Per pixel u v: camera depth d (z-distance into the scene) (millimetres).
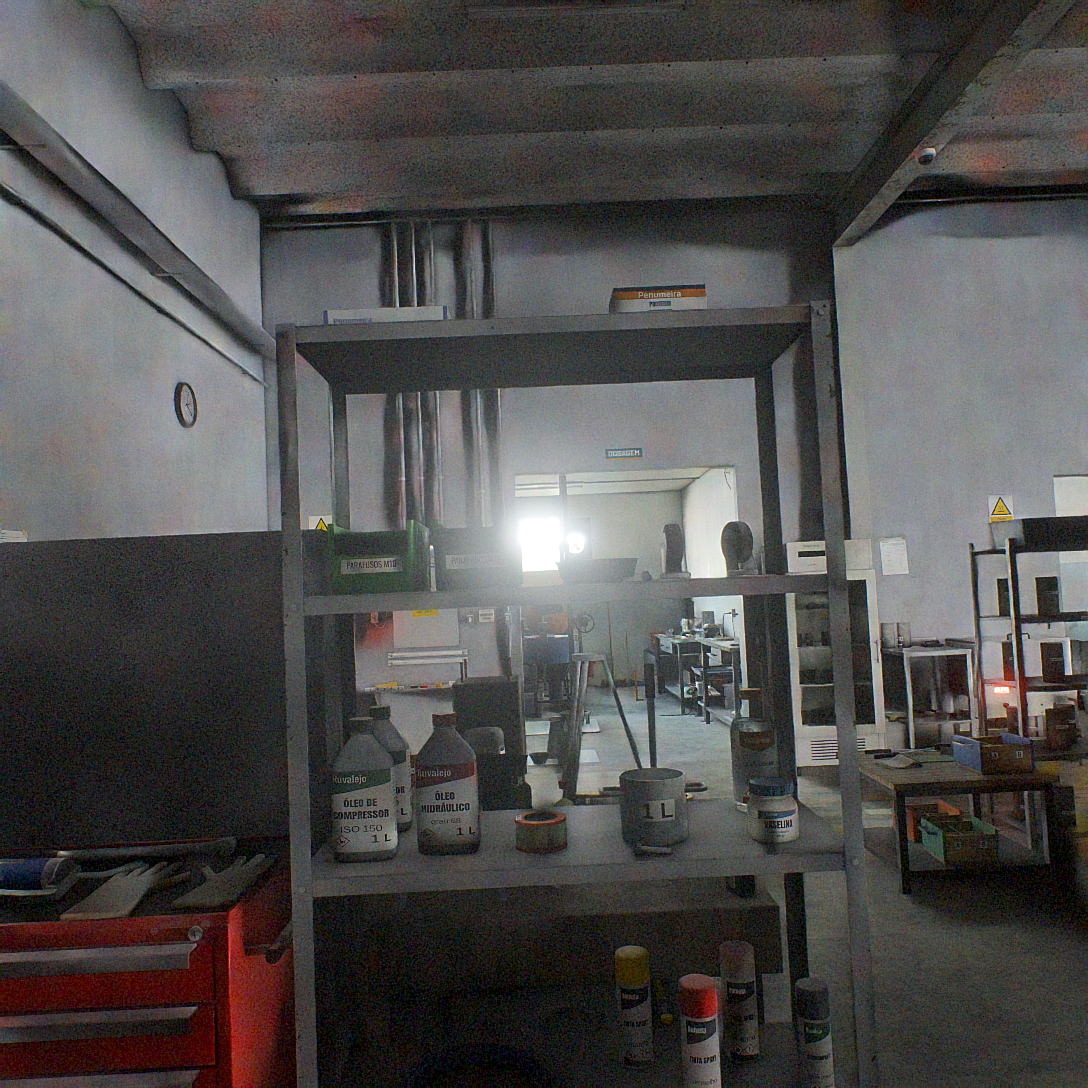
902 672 7283
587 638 13641
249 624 1979
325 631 1999
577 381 1892
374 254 7424
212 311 6221
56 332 4145
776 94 5992
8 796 1952
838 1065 2676
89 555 1983
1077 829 4494
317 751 1965
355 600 1471
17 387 3809
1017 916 3766
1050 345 7453
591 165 6737
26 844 1946
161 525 5213
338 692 1823
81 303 4391
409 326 1498
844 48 5287
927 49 5303
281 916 1648
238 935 1418
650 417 7376
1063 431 7413
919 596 7320
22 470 3819
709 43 5252
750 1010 1683
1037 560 7349
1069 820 4546
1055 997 3038
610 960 1997
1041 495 7380
